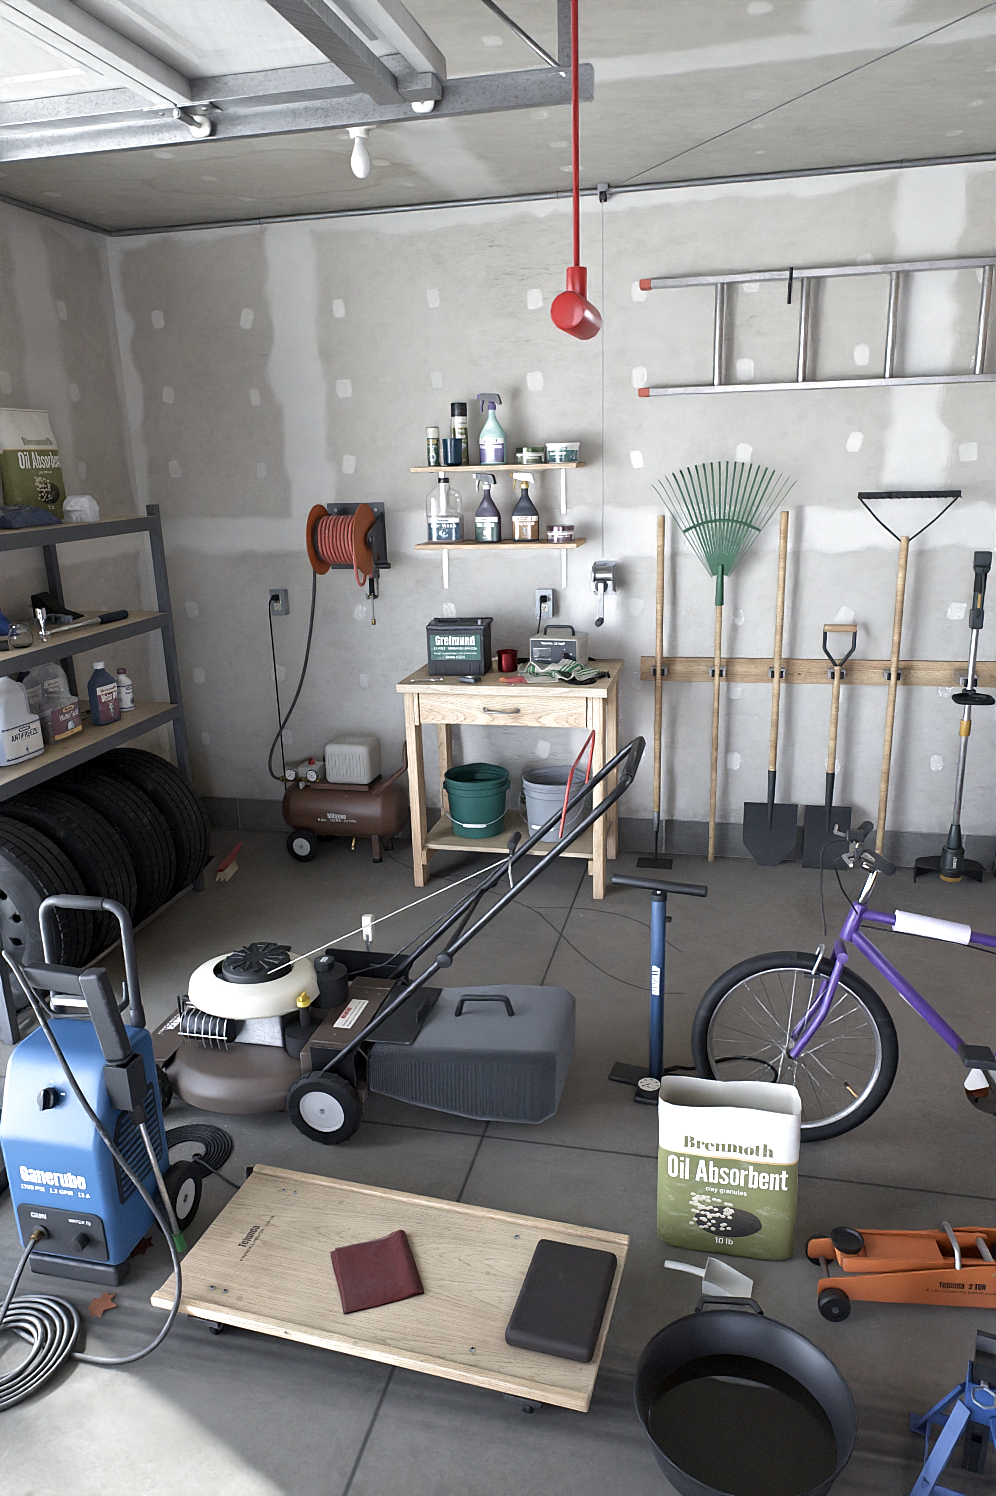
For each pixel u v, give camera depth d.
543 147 3.301
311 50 1.858
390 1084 2.700
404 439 4.265
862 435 3.868
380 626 4.523
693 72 2.681
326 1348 2.057
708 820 4.435
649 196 3.802
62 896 2.229
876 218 3.658
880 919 2.486
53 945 2.275
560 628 4.342
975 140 3.371
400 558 4.414
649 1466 1.799
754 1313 1.990
